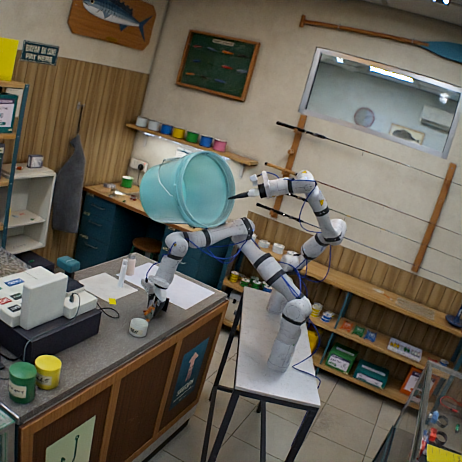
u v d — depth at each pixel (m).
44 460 1.413
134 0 3.563
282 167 3.780
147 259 2.635
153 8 3.809
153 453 2.388
